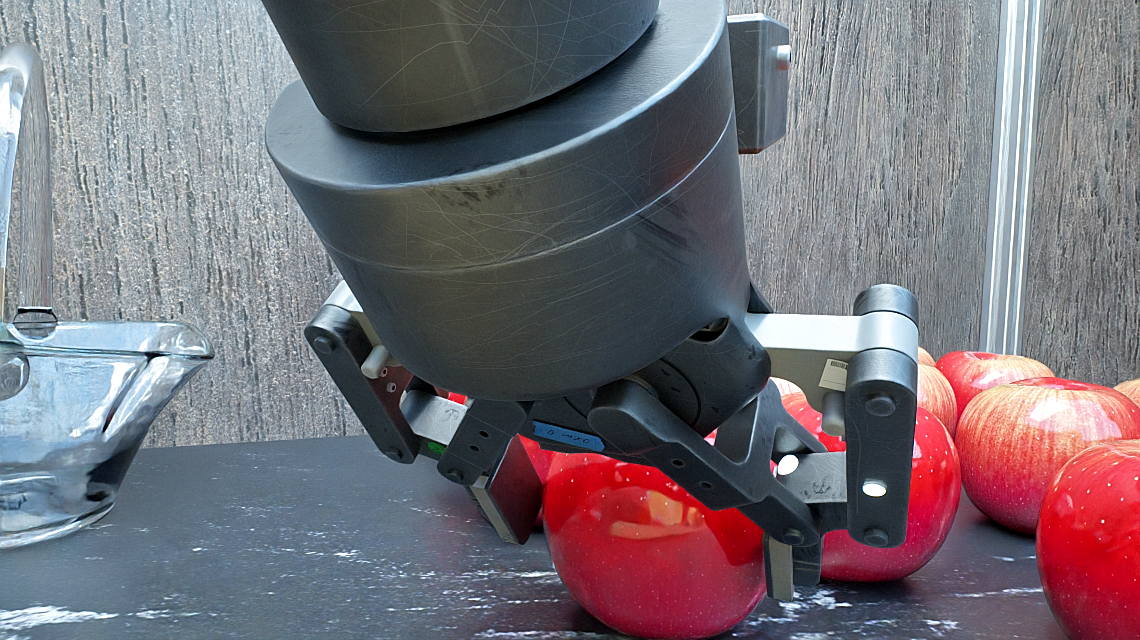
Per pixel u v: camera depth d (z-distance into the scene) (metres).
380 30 0.083
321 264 0.483
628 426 0.143
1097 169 0.687
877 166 0.689
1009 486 0.324
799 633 0.236
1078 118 0.703
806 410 0.272
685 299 0.112
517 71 0.088
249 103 0.457
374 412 0.192
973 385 0.461
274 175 0.466
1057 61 0.721
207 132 0.448
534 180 0.087
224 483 0.380
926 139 0.714
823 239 0.667
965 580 0.282
